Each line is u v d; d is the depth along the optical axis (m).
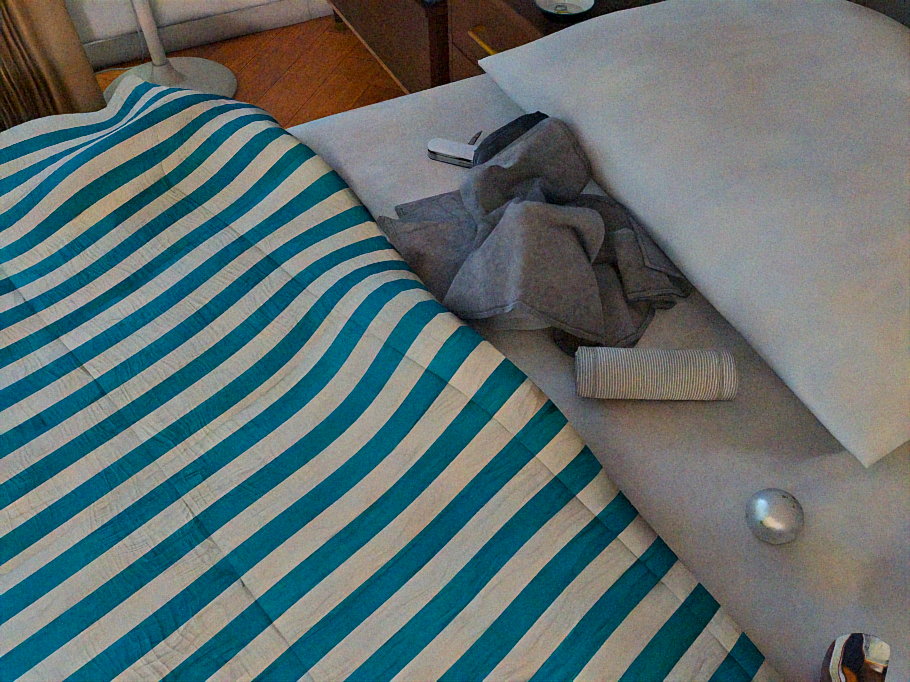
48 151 0.847
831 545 0.610
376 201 0.913
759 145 0.754
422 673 0.493
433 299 0.693
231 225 0.798
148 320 0.707
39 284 0.741
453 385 0.623
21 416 0.636
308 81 2.232
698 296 0.798
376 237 0.802
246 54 2.344
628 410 0.701
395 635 0.509
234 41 2.401
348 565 0.543
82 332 0.698
